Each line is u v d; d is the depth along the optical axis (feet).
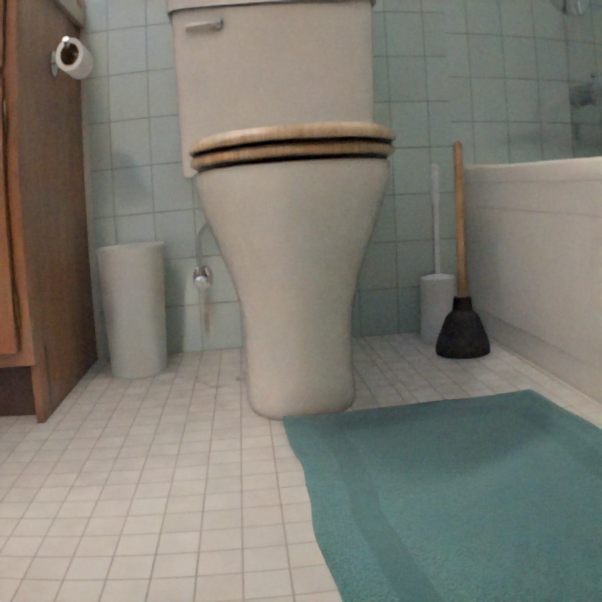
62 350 4.523
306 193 3.253
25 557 2.332
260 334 3.797
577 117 5.791
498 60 5.650
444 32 5.572
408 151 5.678
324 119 4.928
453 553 2.216
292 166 3.202
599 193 3.402
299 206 3.285
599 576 1.918
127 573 2.249
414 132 5.662
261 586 2.155
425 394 4.108
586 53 5.720
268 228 3.360
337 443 3.320
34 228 3.995
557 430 3.195
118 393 4.564
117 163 5.445
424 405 3.786
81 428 3.850
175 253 5.593
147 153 5.461
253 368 3.946
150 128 5.436
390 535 2.374
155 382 4.803
